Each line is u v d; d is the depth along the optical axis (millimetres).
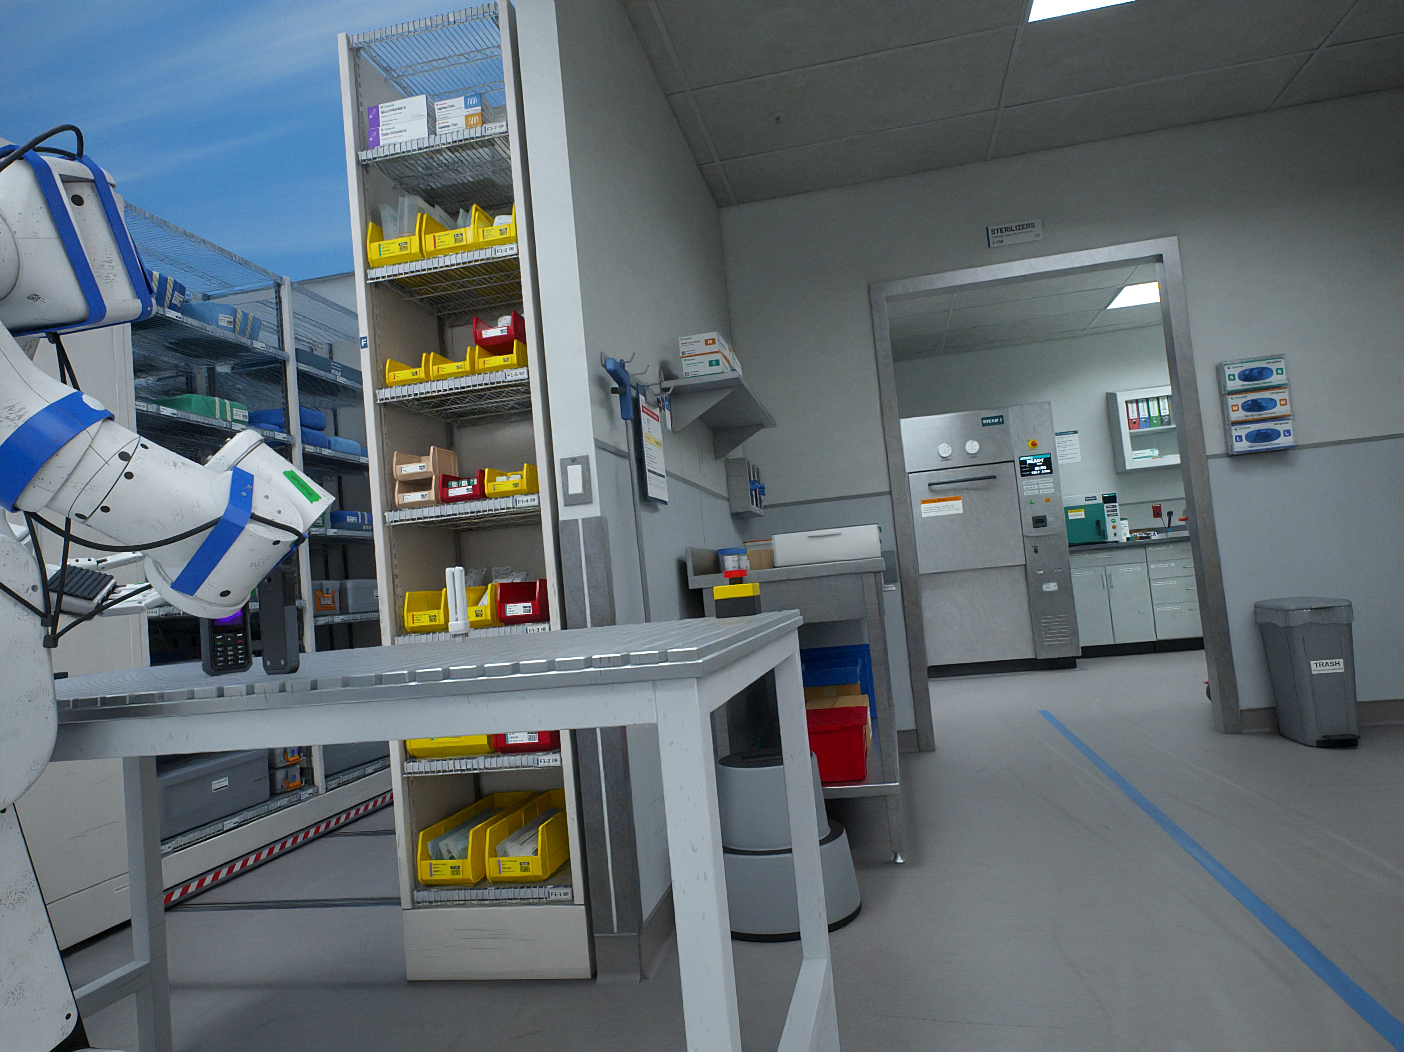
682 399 2961
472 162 2502
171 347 3595
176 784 3017
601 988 2009
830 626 4360
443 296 2505
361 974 2219
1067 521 7361
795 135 3884
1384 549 3908
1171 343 4133
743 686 1069
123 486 649
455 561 2596
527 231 2175
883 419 4342
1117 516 7335
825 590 2770
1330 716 3580
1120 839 2690
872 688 3874
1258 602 3891
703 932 840
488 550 2638
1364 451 3939
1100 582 7233
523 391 2538
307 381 4208
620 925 2050
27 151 671
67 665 2637
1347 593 3929
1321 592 3949
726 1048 831
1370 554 3918
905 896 2393
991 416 6830
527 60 2187
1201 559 4047
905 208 4374
